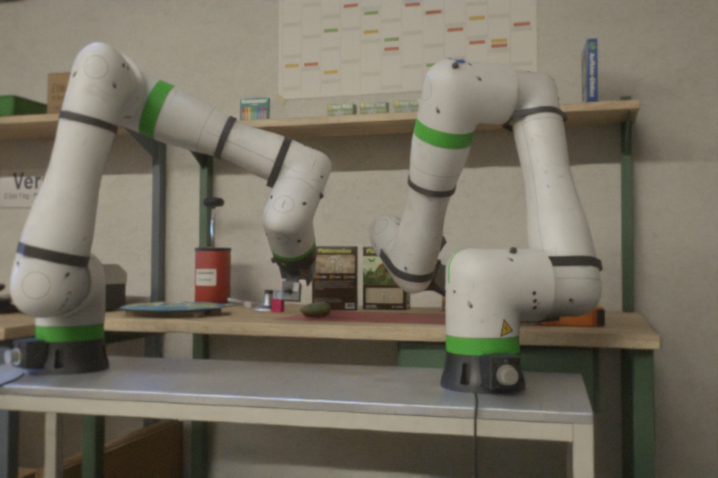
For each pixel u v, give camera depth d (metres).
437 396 1.273
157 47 2.599
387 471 2.316
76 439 2.629
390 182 2.349
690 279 2.098
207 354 2.454
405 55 2.348
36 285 1.333
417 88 2.333
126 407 1.315
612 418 2.140
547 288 1.346
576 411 1.153
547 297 1.349
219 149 1.591
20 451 2.691
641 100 2.152
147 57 2.608
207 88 2.539
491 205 2.259
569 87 2.209
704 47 2.111
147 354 2.482
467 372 1.325
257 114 2.346
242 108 2.359
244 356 2.464
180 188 2.553
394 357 2.324
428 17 2.332
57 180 1.359
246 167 1.619
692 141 2.110
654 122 2.140
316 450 2.382
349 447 2.353
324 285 2.147
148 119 1.559
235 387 1.355
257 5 2.499
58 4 2.720
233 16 2.522
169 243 2.557
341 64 2.405
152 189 2.529
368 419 1.216
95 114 1.372
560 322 1.679
